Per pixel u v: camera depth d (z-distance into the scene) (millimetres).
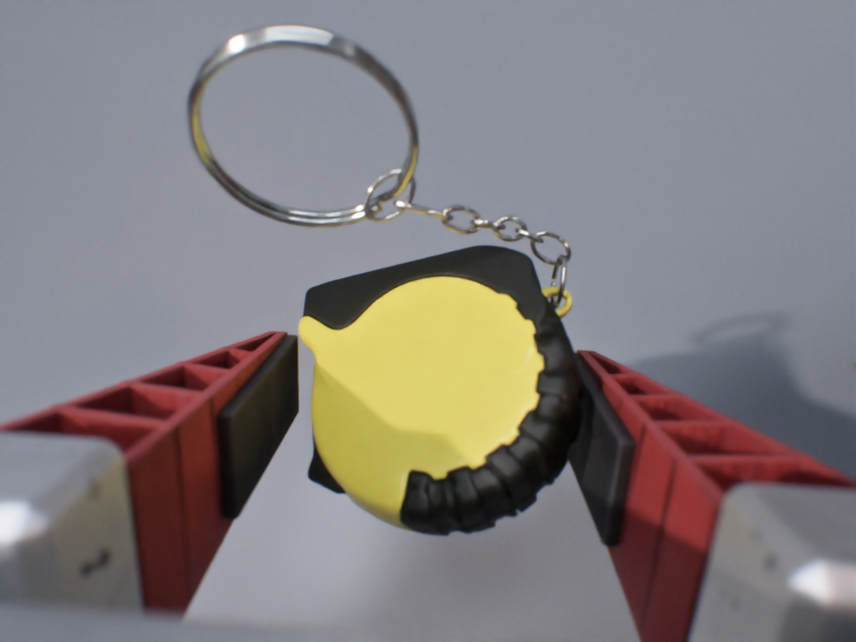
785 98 266
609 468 70
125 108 292
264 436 82
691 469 54
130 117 289
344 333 92
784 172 246
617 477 68
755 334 211
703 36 290
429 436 76
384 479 76
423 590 178
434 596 177
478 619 173
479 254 90
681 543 54
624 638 168
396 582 179
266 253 243
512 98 278
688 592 52
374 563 182
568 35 297
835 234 229
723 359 207
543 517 185
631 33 295
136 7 333
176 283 238
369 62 61
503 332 81
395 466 76
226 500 72
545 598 174
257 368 83
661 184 247
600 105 272
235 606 179
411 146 70
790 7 296
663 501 58
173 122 285
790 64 277
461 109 276
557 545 181
